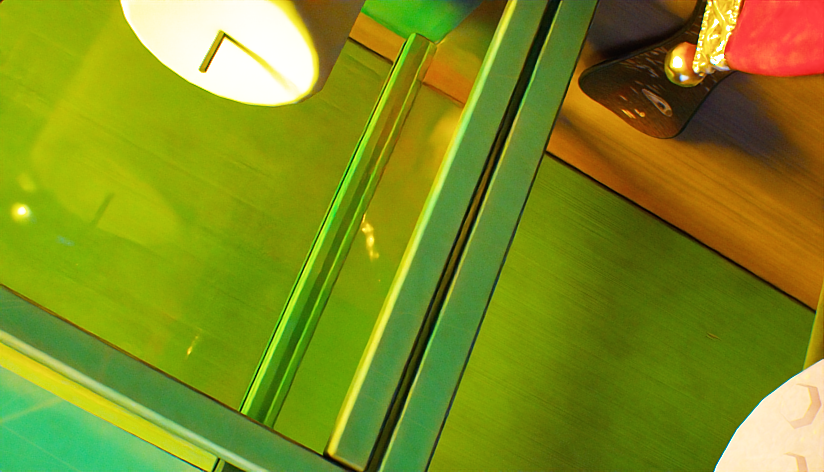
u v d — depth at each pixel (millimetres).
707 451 387
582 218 396
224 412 191
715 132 363
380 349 204
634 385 384
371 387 202
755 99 345
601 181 404
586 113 377
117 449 186
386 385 203
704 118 360
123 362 186
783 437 86
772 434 87
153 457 188
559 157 401
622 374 384
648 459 378
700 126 364
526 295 380
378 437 201
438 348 209
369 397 201
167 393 188
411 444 202
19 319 181
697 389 393
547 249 388
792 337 413
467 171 221
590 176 404
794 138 353
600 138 385
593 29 345
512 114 230
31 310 182
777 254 403
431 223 215
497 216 221
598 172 400
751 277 415
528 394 370
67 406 184
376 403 202
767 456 87
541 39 238
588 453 371
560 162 400
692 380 393
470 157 222
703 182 385
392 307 208
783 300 417
